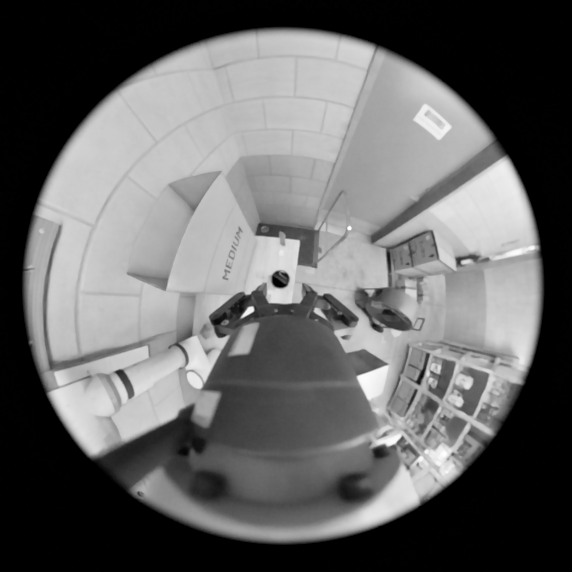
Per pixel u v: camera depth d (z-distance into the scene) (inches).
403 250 45.90
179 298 17.64
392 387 48.55
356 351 52.44
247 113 9.99
